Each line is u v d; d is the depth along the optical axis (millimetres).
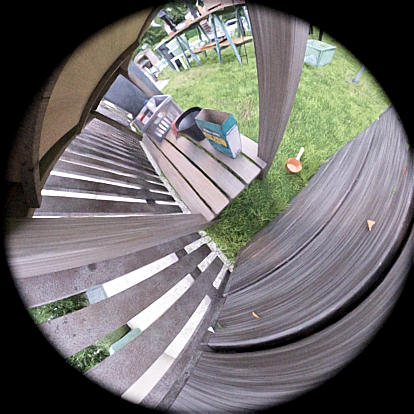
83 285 81
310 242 135
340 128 257
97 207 221
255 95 526
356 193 73
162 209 517
